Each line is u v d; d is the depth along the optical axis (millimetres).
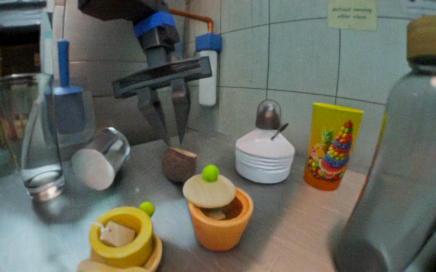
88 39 364
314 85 377
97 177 206
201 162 318
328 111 192
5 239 92
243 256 129
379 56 246
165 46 223
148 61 221
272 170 237
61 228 133
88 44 368
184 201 206
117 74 450
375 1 212
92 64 392
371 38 248
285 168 244
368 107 289
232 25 517
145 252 105
